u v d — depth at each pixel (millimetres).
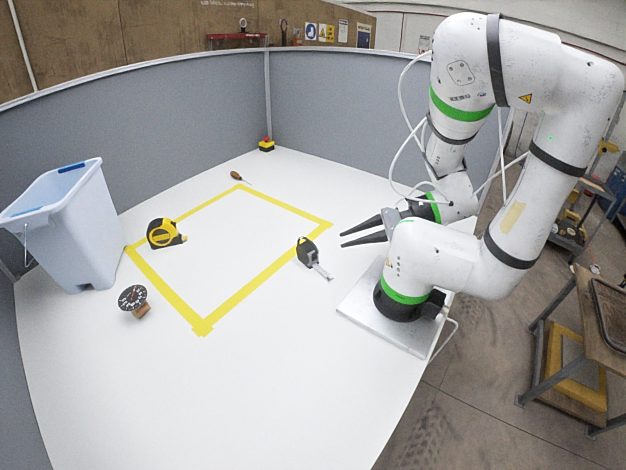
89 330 557
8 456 203
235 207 1048
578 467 699
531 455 821
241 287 728
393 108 1073
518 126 3896
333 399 494
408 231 527
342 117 1251
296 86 1303
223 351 570
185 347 567
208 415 447
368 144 1248
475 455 888
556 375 857
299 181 1232
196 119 1144
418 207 662
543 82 228
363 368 551
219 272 769
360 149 1290
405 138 1117
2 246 577
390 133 1148
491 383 1182
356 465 384
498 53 234
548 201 324
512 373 1209
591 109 214
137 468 330
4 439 219
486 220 2469
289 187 1184
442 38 272
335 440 424
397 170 1227
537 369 1072
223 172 1306
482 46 244
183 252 830
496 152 896
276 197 1113
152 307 648
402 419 1082
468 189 627
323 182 1230
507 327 1469
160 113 977
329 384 521
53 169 681
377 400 490
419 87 953
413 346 575
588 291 940
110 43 1053
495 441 924
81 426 362
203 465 364
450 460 891
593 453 725
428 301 598
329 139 1369
